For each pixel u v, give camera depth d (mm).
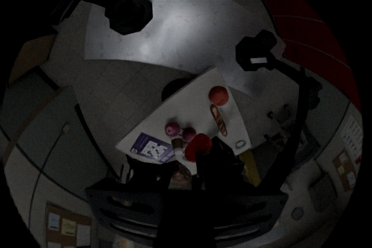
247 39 372
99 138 1555
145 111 1326
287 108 1336
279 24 466
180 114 520
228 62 479
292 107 1444
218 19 317
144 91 1141
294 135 155
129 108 1265
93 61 779
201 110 514
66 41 480
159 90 1157
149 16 289
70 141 952
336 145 547
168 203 51
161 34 366
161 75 1040
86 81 907
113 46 362
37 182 334
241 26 330
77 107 1056
